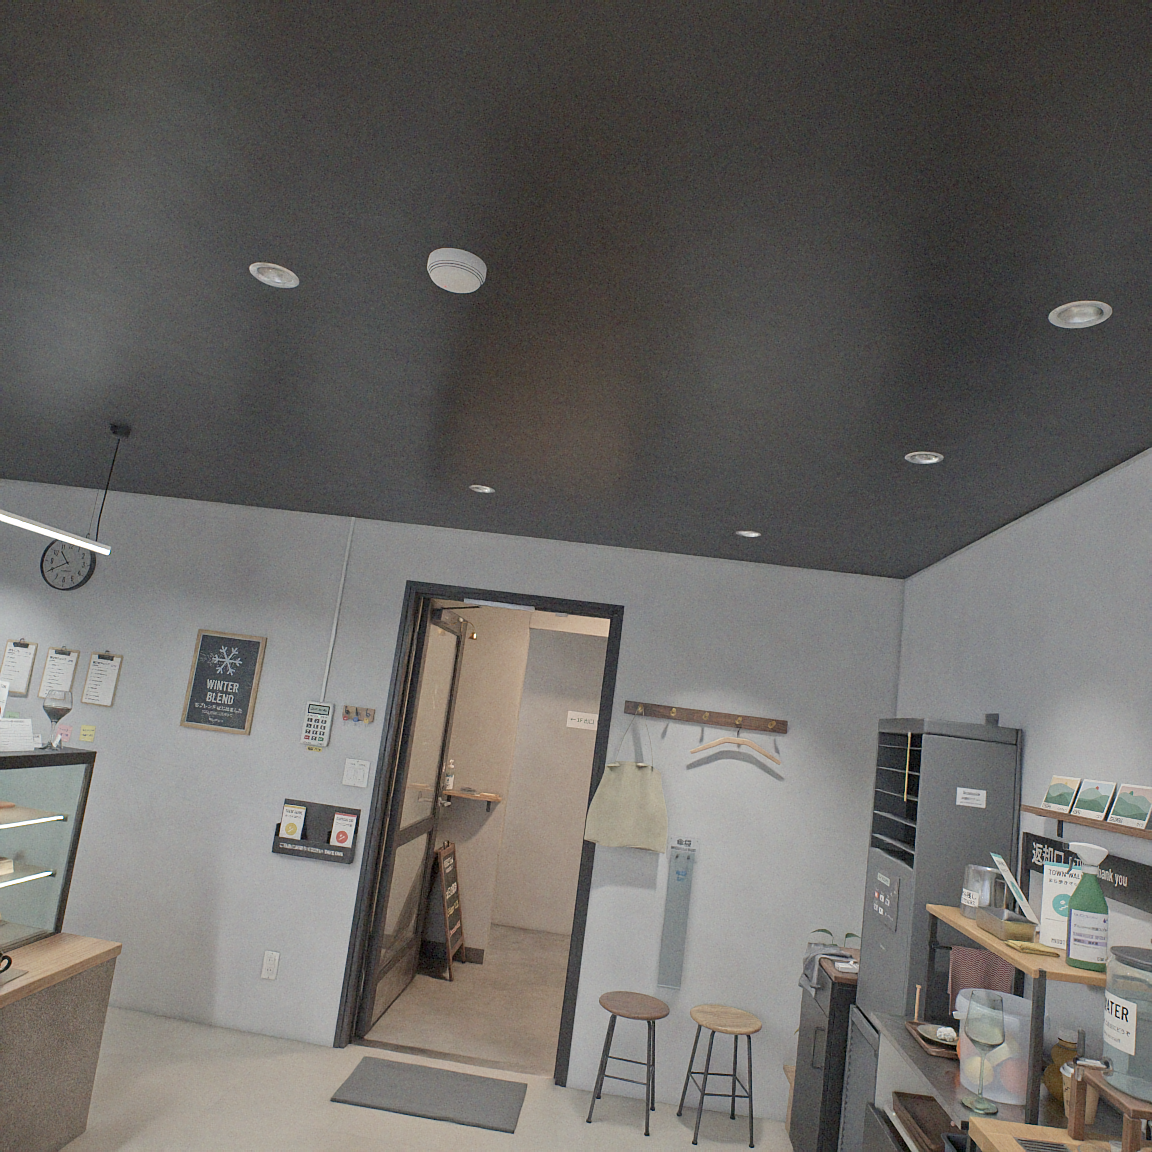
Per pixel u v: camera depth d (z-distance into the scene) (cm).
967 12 89.4
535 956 546.9
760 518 312.1
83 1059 268.8
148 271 175.7
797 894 365.9
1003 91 99.5
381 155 127.8
